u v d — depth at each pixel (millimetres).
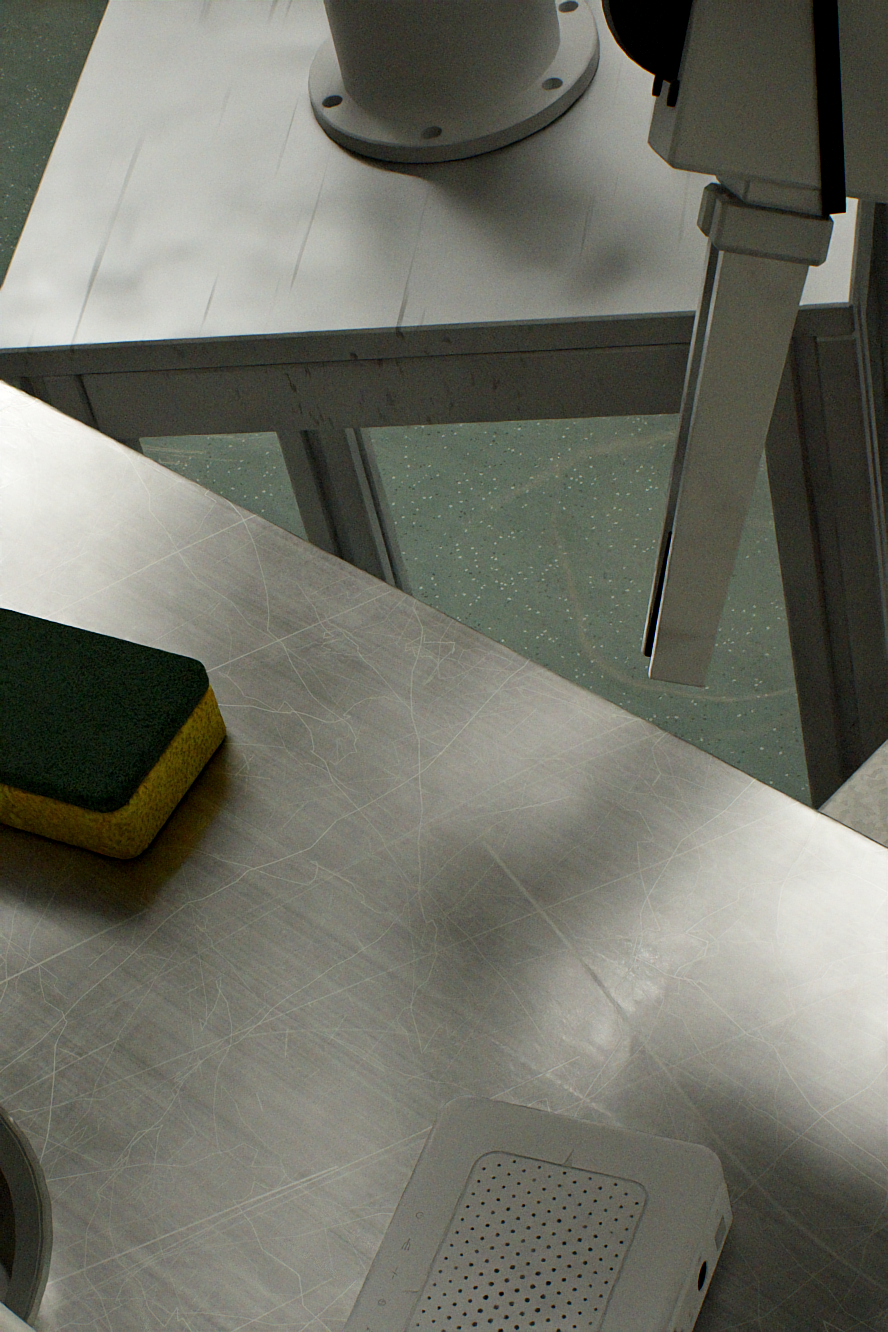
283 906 909
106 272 1210
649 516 2304
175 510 1045
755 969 851
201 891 921
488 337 1136
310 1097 857
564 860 895
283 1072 866
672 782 906
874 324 1469
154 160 1255
